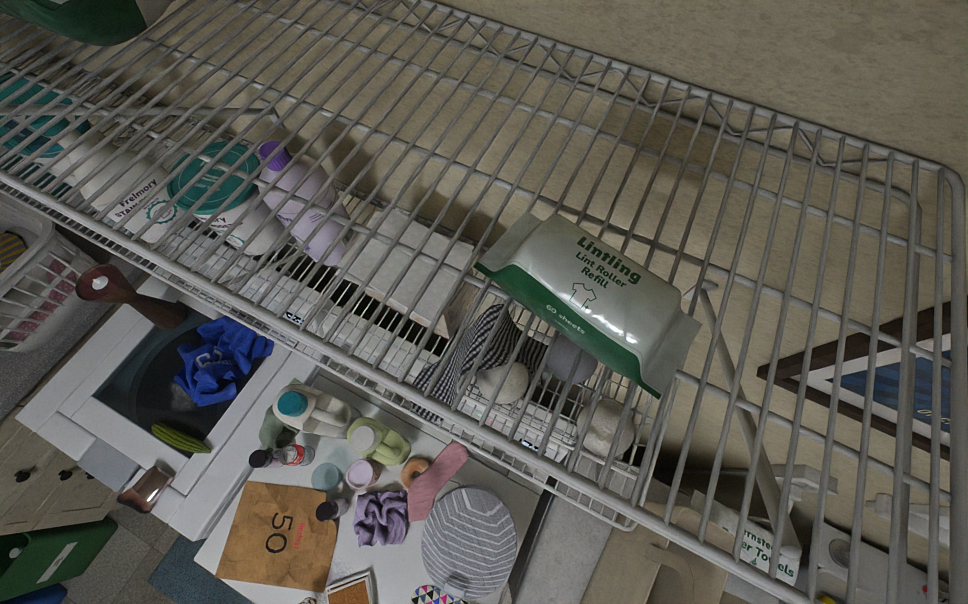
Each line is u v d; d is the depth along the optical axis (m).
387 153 0.561
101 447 1.060
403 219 0.519
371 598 0.913
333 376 1.147
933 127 0.249
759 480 0.231
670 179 0.374
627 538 0.916
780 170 0.318
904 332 0.213
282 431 1.067
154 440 1.068
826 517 1.066
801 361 0.494
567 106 0.359
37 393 1.121
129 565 1.708
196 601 1.653
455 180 0.540
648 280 0.170
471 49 0.348
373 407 1.112
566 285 0.171
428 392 0.196
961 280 0.225
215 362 1.100
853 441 0.640
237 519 0.994
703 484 1.428
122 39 0.295
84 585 1.678
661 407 0.194
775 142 0.301
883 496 0.749
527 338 0.576
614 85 0.322
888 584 0.166
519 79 0.359
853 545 0.171
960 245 0.235
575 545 1.029
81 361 1.159
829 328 0.445
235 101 0.639
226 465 1.047
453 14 0.328
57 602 1.633
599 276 0.169
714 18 0.254
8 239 1.306
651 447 0.186
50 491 1.397
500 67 0.357
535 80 0.352
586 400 1.197
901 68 0.232
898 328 0.381
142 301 1.083
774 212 0.244
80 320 1.212
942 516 0.682
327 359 1.213
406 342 1.022
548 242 0.176
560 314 0.179
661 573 0.905
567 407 1.397
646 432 1.187
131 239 0.231
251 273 0.223
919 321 0.363
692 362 0.668
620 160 0.383
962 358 0.206
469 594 0.820
